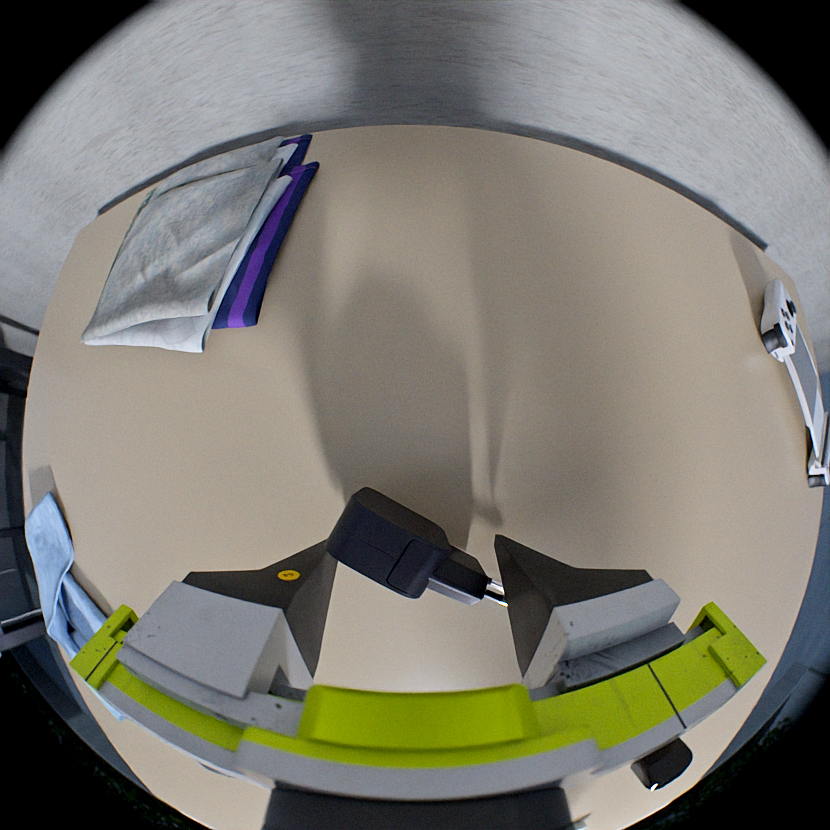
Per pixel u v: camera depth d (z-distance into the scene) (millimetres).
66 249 224
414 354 143
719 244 160
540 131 203
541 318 145
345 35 101
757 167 100
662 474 135
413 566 93
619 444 137
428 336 144
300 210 155
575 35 77
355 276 148
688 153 151
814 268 155
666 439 137
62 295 156
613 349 144
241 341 144
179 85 97
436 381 141
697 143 131
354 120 204
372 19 87
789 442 136
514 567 93
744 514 130
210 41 65
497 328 144
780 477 132
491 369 142
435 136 165
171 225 143
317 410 140
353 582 130
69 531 127
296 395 140
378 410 140
